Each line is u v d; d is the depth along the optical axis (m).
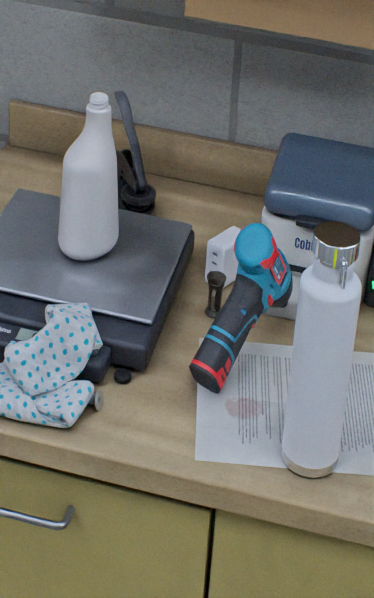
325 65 1.923
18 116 2.076
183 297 1.778
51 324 1.560
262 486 1.471
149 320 1.636
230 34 1.941
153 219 1.843
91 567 1.600
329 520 1.450
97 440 1.516
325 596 1.523
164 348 1.677
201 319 1.737
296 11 1.761
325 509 1.448
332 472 1.500
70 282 1.694
